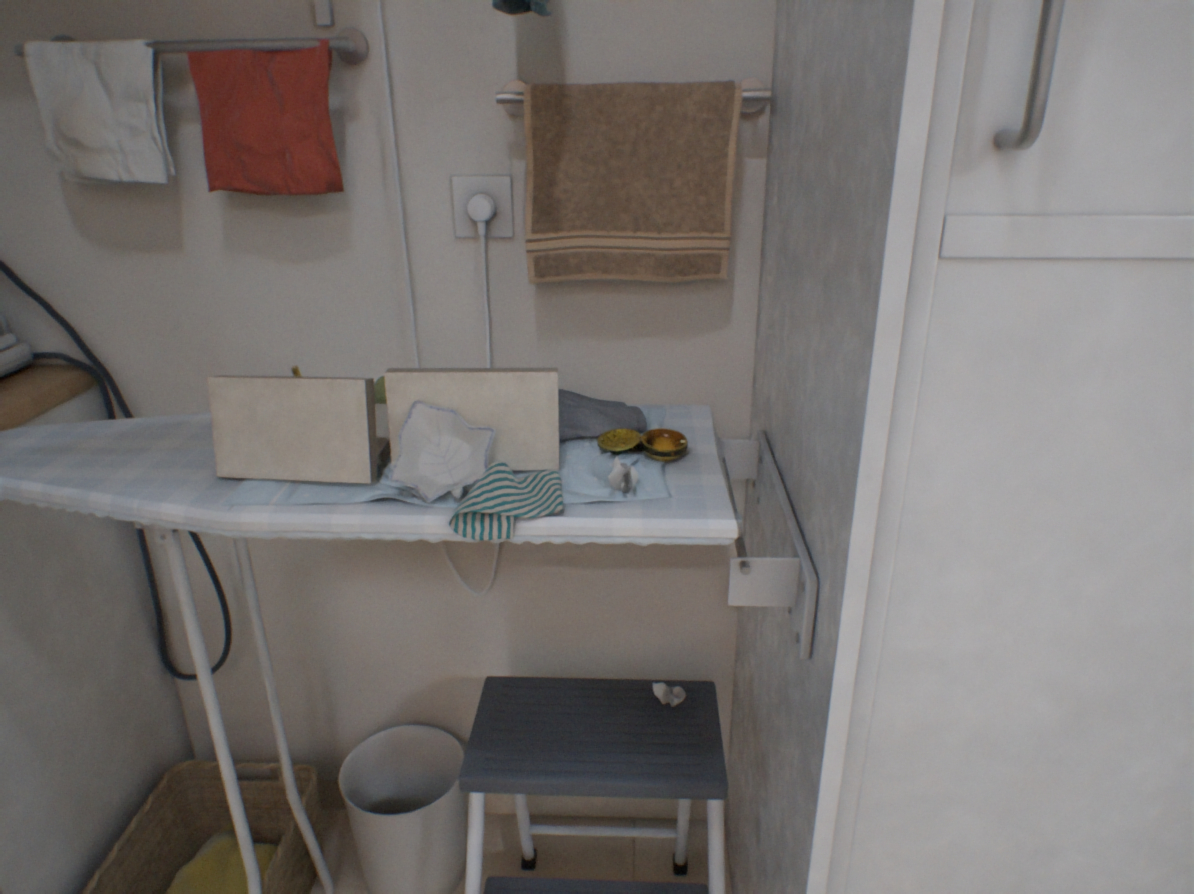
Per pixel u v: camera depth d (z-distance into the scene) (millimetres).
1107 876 807
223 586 1423
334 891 1438
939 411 632
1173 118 546
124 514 843
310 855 1419
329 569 1399
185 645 1475
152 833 1378
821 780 754
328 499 825
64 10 1084
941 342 611
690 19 1054
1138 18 524
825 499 746
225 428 860
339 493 839
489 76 1092
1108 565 676
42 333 1260
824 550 748
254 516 801
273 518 800
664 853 1505
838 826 794
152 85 1040
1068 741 746
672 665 1441
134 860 1329
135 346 1261
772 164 1064
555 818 1582
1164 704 726
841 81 698
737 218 1146
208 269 1210
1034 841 794
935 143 556
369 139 1129
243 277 1212
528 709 1157
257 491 845
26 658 1133
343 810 1604
